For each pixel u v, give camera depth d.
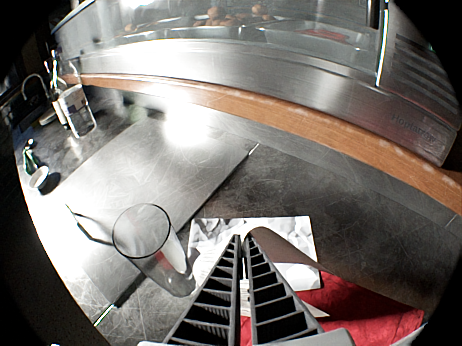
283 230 0.352
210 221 0.373
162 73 0.374
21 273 1.094
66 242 0.344
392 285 0.254
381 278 0.268
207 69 0.315
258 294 0.076
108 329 0.243
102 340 0.874
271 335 0.058
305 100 0.260
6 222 1.460
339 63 0.201
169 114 0.631
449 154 0.196
